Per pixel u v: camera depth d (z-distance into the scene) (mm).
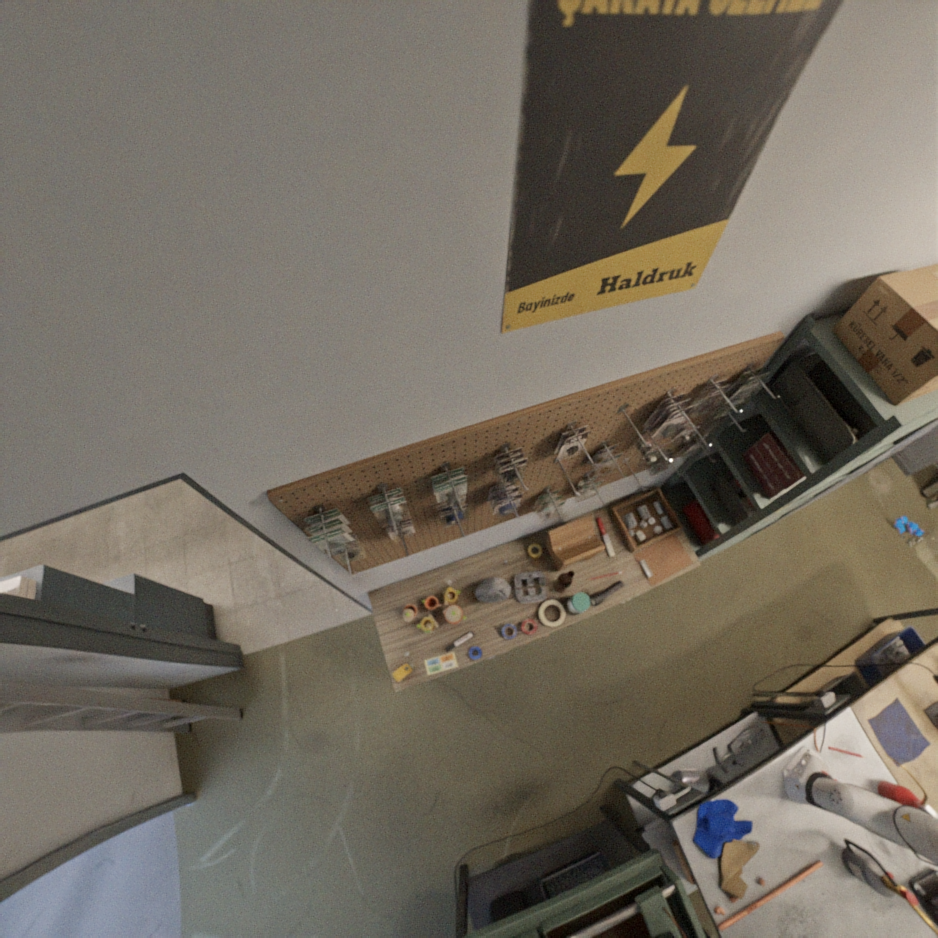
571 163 466
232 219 393
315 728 2259
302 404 672
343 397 694
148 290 417
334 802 2068
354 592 1723
